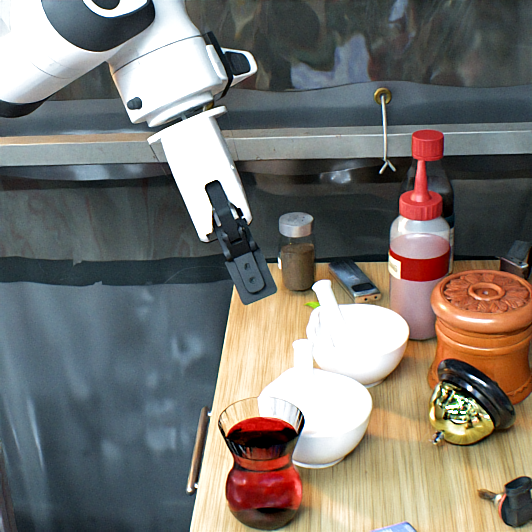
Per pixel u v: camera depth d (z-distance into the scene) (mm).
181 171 872
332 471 870
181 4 908
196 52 891
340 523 807
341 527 802
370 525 800
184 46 886
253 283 855
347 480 856
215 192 857
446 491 825
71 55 829
